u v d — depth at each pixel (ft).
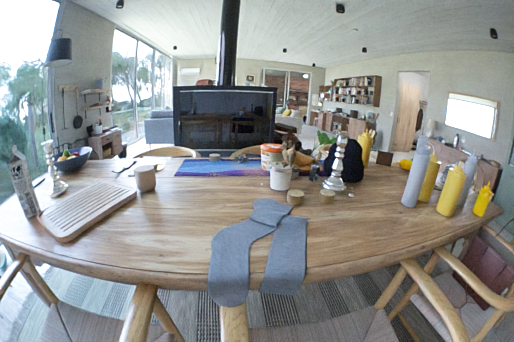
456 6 3.496
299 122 18.775
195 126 7.716
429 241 1.557
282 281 1.279
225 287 1.236
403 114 17.034
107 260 1.176
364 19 8.735
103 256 1.200
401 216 2.018
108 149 9.575
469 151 8.177
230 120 7.833
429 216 1.993
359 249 1.531
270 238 1.666
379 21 8.386
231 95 7.469
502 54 3.930
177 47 18.016
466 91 7.665
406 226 1.822
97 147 8.672
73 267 1.053
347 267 1.374
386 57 14.885
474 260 1.696
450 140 9.691
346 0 7.042
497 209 2.035
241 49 20.372
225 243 1.557
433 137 10.786
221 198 2.278
